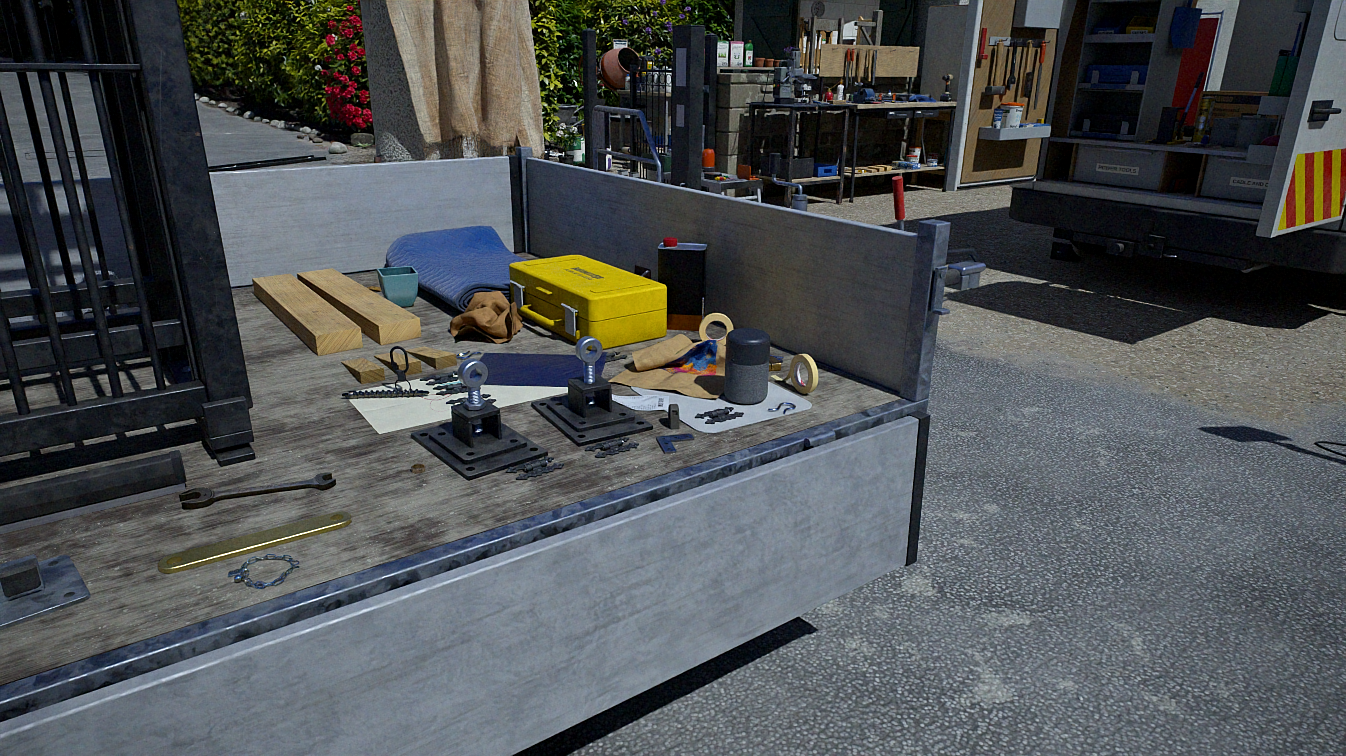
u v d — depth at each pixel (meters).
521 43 5.953
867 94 7.502
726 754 1.558
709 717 1.645
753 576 1.372
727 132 7.586
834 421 1.490
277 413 1.490
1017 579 2.103
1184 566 2.168
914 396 1.575
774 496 1.353
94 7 1.471
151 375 1.658
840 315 1.707
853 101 7.642
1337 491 2.567
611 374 1.698
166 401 1.295
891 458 1.514
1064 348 3.839
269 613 0.955
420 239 2.438
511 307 1.863
